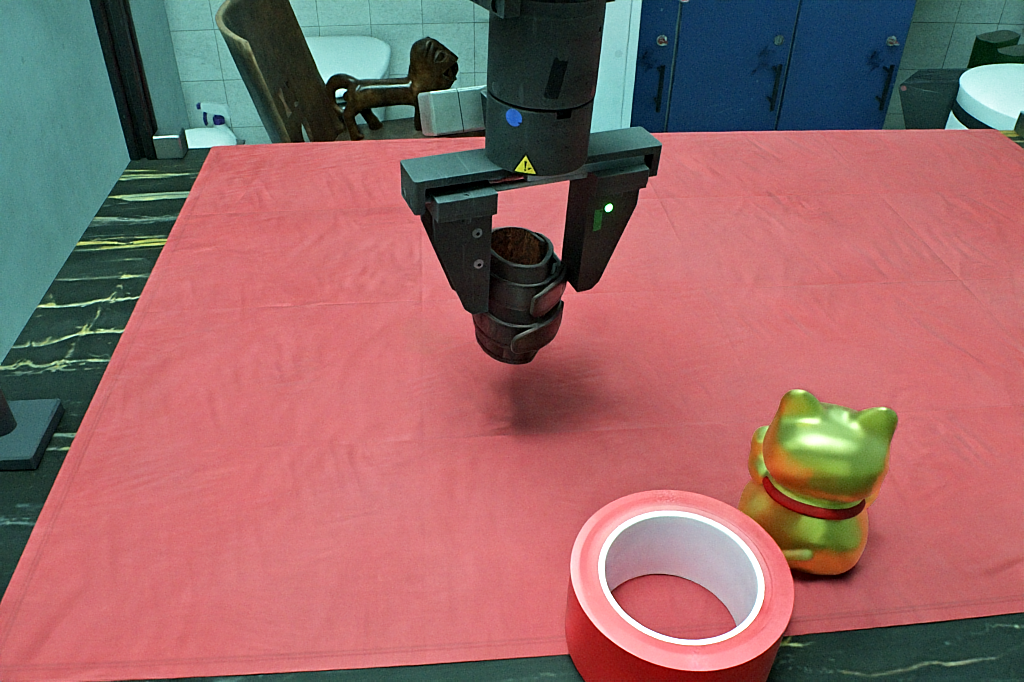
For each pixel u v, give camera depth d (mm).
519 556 486
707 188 870
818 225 809
